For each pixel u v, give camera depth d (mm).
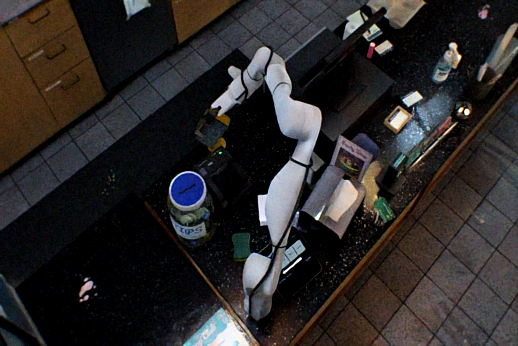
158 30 2859
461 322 2312
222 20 3328
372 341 2268
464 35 2177
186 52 3177
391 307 2346
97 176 2701
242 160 1840
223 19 3333
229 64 3122
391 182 1727
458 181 2699
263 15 3354
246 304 1486
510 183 2695
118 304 1528
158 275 1576
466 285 2402
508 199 2644
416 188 1783
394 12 2212
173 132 2853
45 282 1563
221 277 1610
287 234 1270
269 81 1359
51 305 1526
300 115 1180
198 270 1643
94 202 2619
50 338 1475
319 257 1647
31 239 2511
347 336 2276
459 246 2506
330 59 1570
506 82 2040
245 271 1285
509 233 2543
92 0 2378
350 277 2300
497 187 2681
